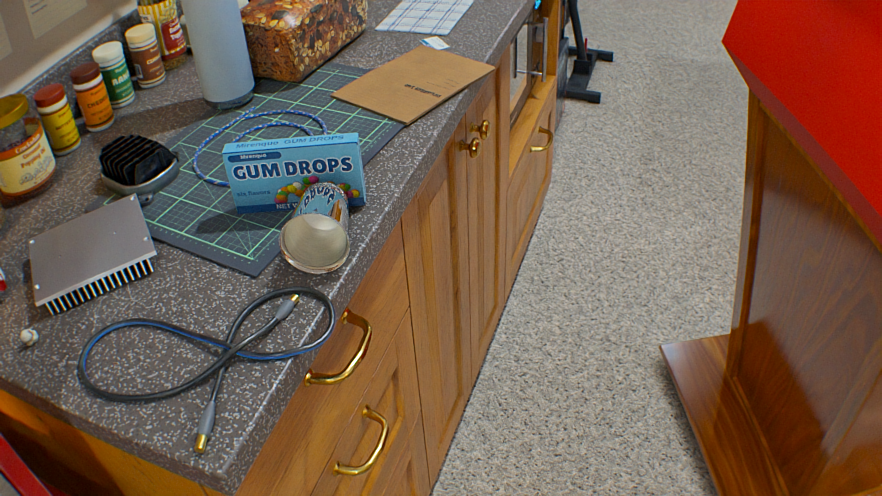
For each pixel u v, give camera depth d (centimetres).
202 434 55.4
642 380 170.6
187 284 71.0
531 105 179.6
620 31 331.5
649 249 207.9
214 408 58.0
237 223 78.0
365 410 90.9
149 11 104.3
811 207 106.0
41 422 66.4
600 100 276.5
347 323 80.6
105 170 84.7
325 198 71.4
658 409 163.4
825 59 89.2
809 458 121.6
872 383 91.8
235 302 68.8
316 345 64.0
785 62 99.5
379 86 100.5
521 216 178.5
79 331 66.1
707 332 181.3
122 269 70.4
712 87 286.0
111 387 60.5
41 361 62.9
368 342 75.8
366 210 79.3
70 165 91.0
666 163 242.4
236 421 57.6
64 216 81.6
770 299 131.3
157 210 80.7
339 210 71.2
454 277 126.9
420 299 106.7
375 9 126.4
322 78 104.4
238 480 56.0
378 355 92.9
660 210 222.1
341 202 72.9
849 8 82.3
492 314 167.3
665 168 240.1
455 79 101.3
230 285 70.7
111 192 84.3
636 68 299.9
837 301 102.5
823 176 97.9
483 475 152.5
